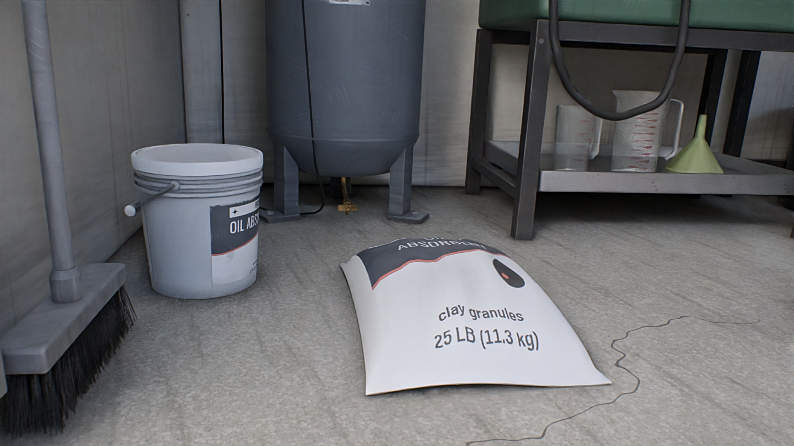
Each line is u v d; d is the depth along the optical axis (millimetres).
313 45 1329
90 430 646
